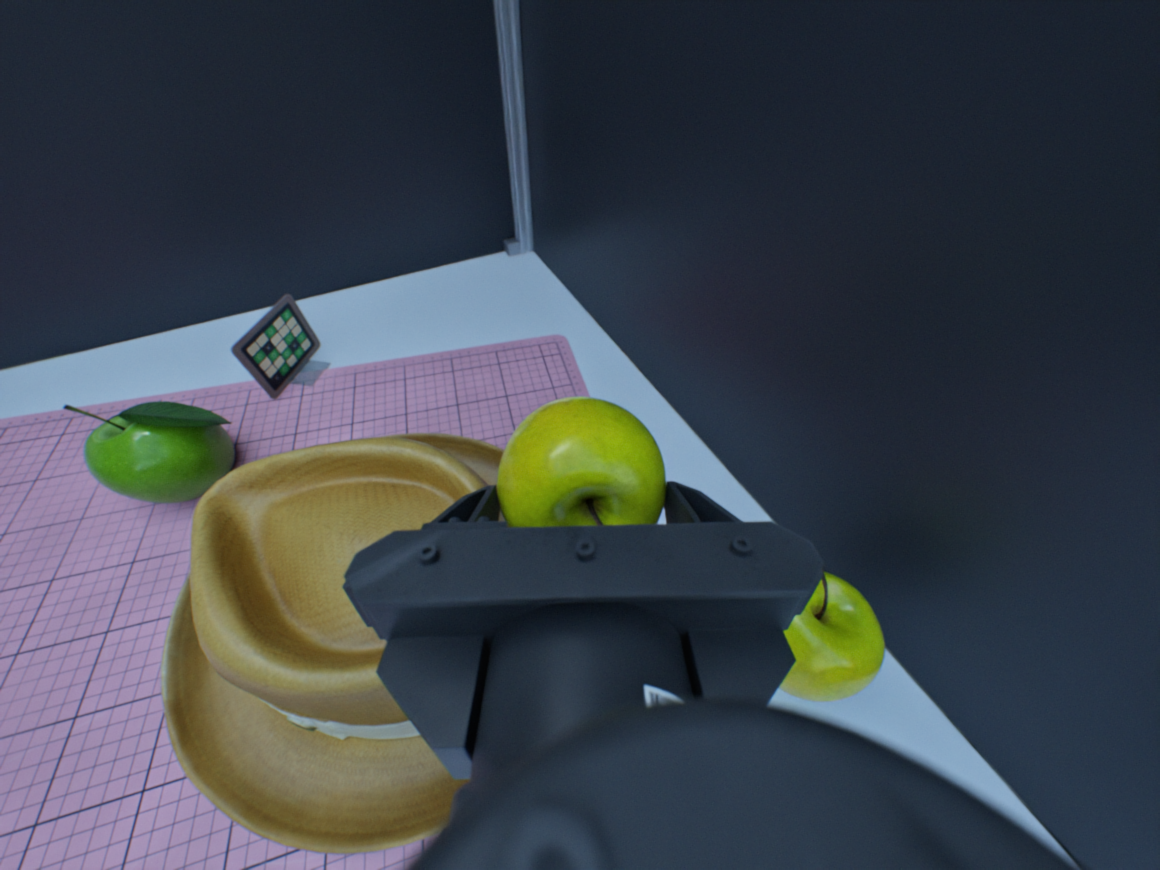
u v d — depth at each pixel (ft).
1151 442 0.472
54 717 0.793
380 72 1.263
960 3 0.474
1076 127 0.435
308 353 1.403
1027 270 0.508
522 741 0.265
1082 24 0.409
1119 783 0.630
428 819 0.696
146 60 1.036
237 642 0.553
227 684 0.830
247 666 0.541
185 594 0.872
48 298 1.265
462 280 1.749
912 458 0.722
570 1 1.053
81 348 1.395
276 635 0.594
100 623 0.894
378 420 1.264
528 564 0.305
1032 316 0.520
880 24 0.542
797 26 0.627
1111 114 0.414
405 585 0.291
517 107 1.468
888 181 0.600
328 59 1.189
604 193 1.241
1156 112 0.391
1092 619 0.582
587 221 1.389
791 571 0.297
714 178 0.867
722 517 0.493
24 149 1.043
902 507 0.773
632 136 1.039
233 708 0.805
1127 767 0.613
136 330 1.434
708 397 1.169
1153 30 0.377
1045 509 0.582
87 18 0.953
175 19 1.013
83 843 0.692
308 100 1.230
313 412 1.273
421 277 1.749
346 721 0.667
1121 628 0.558
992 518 0.646
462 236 1.760
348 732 0.744
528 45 1.301
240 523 0.718
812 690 0.713
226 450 1.059
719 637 0.362
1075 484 0.544
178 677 0.800
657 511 0.525
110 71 1.021
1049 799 0.736
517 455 0.508
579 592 0.285
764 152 0.749
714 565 0.302
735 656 0.349
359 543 0.661
